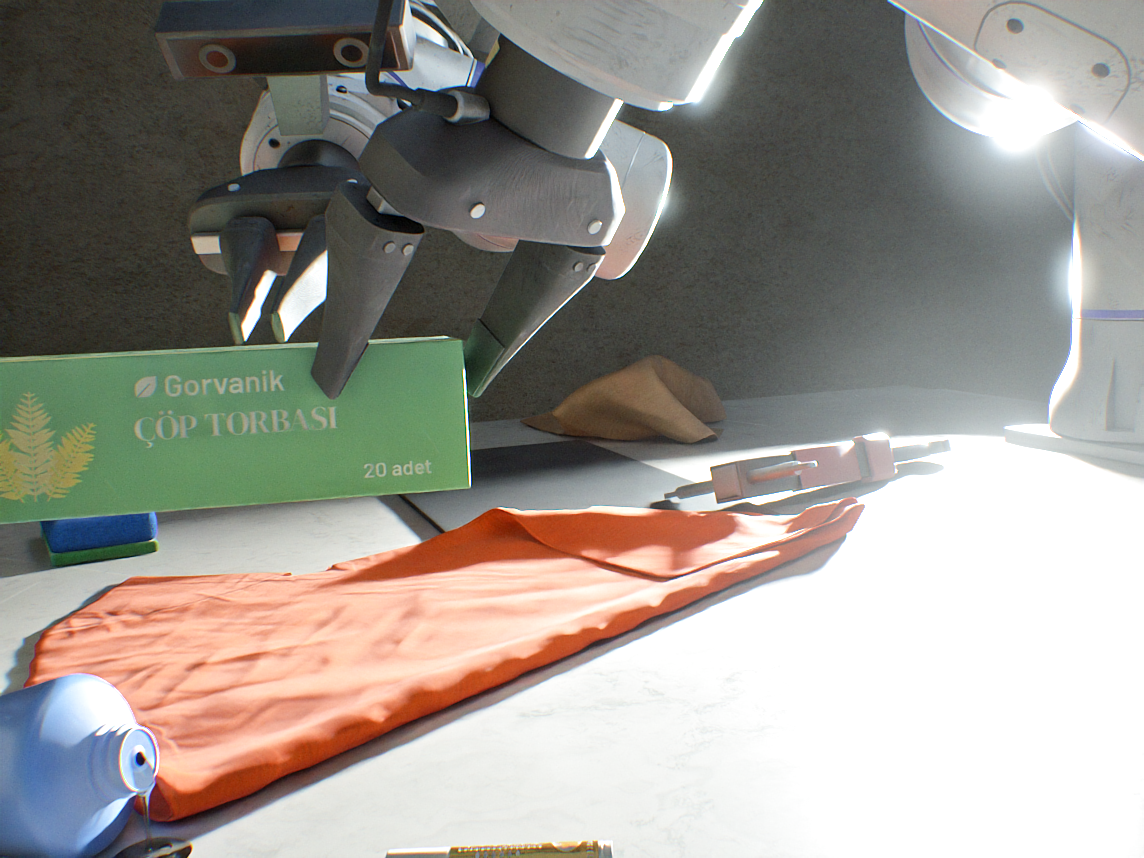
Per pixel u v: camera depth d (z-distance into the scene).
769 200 2.391
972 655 0.558
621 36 0.372
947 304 2.552
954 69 0.422
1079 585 0.664
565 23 0.370
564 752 0.468
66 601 0.726
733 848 0.386
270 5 0.598
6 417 0.442
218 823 0.420
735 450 1.183
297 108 0.621
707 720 0.494
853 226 2.459
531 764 0.458
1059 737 0.461
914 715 0.489
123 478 0.452
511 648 0.552
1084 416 1.063
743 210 2.375
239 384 0.459
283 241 0.608
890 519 0.848
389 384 0.471
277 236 0.607
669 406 1.225
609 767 0.452
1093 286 1.067
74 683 0.397
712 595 0.677
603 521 0.805
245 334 0.551
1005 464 1.042
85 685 0.401
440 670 0.528
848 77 2.419
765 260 2.402
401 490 0.475
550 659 0.564
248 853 0.397
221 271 0.627
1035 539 0.772
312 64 0.605
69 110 1.964
